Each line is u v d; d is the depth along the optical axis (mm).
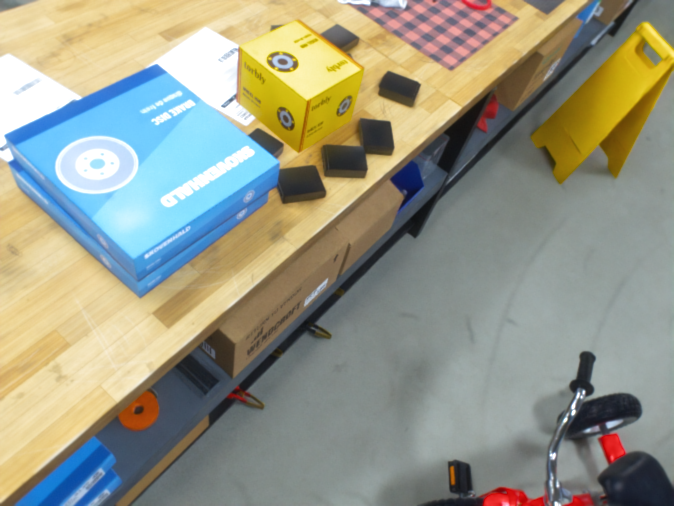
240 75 1154
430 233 2170
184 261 954
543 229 2296
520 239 2241
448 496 1613
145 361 856
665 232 2426
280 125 1155
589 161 2604
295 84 1071
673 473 1786
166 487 1488
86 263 932
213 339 1209
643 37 2121
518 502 1247
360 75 1150
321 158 1174
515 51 1547
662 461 1802
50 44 1215
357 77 1145
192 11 1376
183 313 913
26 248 927
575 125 2400
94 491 1056
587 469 1739
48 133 906
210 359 1315
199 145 952
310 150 1181
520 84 1996
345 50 1385
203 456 1550
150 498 1465
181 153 935
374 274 2009
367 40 1445
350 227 1414
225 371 1299
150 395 1216
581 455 1762
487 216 2280
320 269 1300
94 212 836
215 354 1268
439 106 1346
